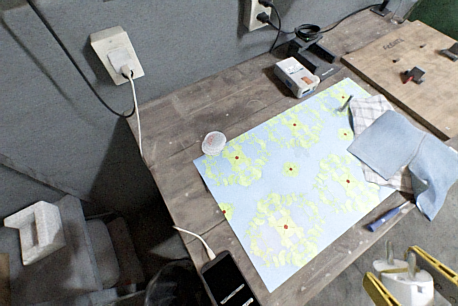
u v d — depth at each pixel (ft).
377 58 2.423
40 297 2.016
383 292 0.498
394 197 1.666
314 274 1.400
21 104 1.564
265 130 1.966
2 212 2.251
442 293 0.512
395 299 0.474
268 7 1.970
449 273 0.497
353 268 3.677
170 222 4.039
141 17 1.564
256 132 1.954
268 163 1.795
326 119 2.036
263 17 1.932
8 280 2.064
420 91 2.165
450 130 1.922
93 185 2.749
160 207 4.180
